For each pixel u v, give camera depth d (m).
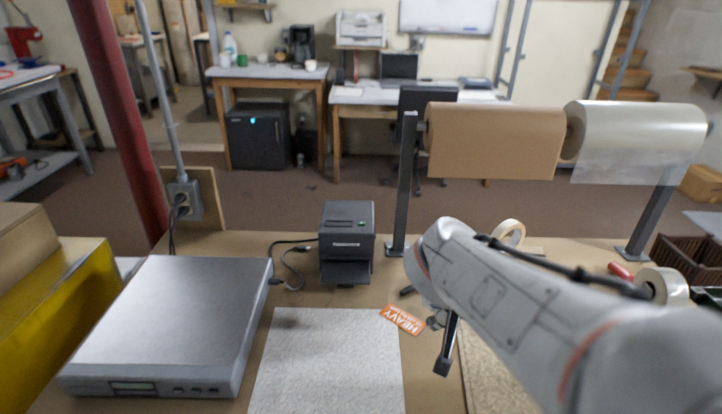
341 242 0.909
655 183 3.493
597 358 0.143
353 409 0.669
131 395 0.660
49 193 3.006
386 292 0.925
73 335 0.929
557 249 1.094
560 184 3.415
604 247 1.109
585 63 3.395
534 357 0.188
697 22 3.608
